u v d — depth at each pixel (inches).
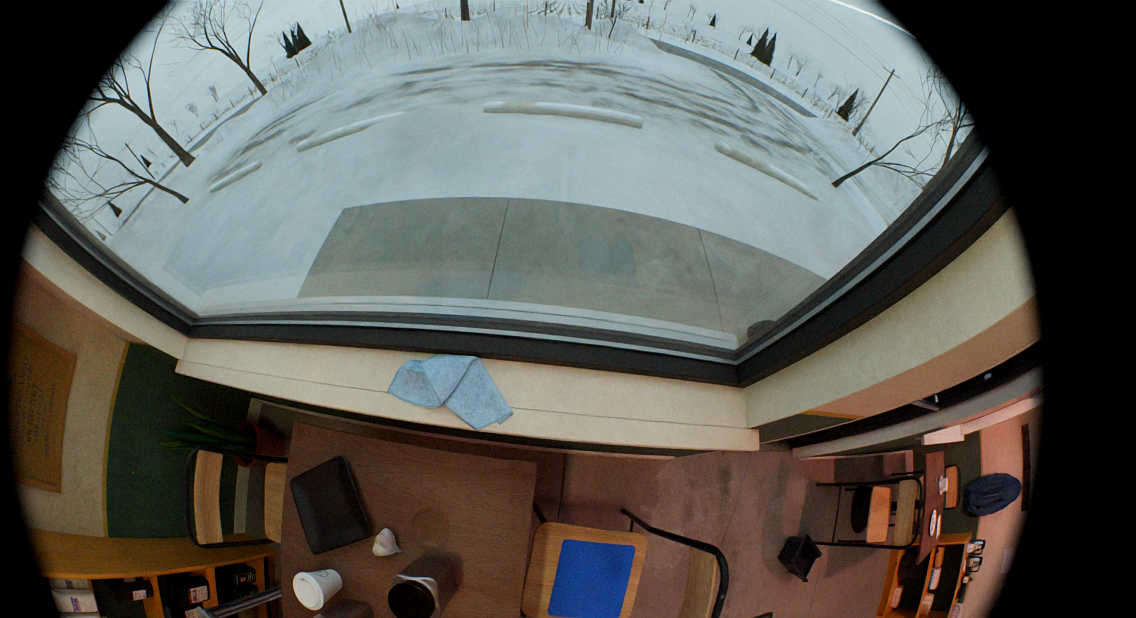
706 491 50.75
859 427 31.73
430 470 25.01
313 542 21.82
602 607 30.14
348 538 22.14
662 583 45.58
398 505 24.03
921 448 39.23
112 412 14.65
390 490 24.42
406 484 24.61
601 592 30.81
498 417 20.88
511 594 21.72
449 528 23.51
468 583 22.01
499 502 24.22
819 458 47.52
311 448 25.42
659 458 50.16
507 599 21.57
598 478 52.29
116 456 14.66
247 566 39.33
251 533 46.82
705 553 21.92
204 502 22.43
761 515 48.29
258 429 45.12
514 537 23.31
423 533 23.32
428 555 22.72
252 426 46.04
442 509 24.00
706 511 49.52
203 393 38.05
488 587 21.91
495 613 21.13
